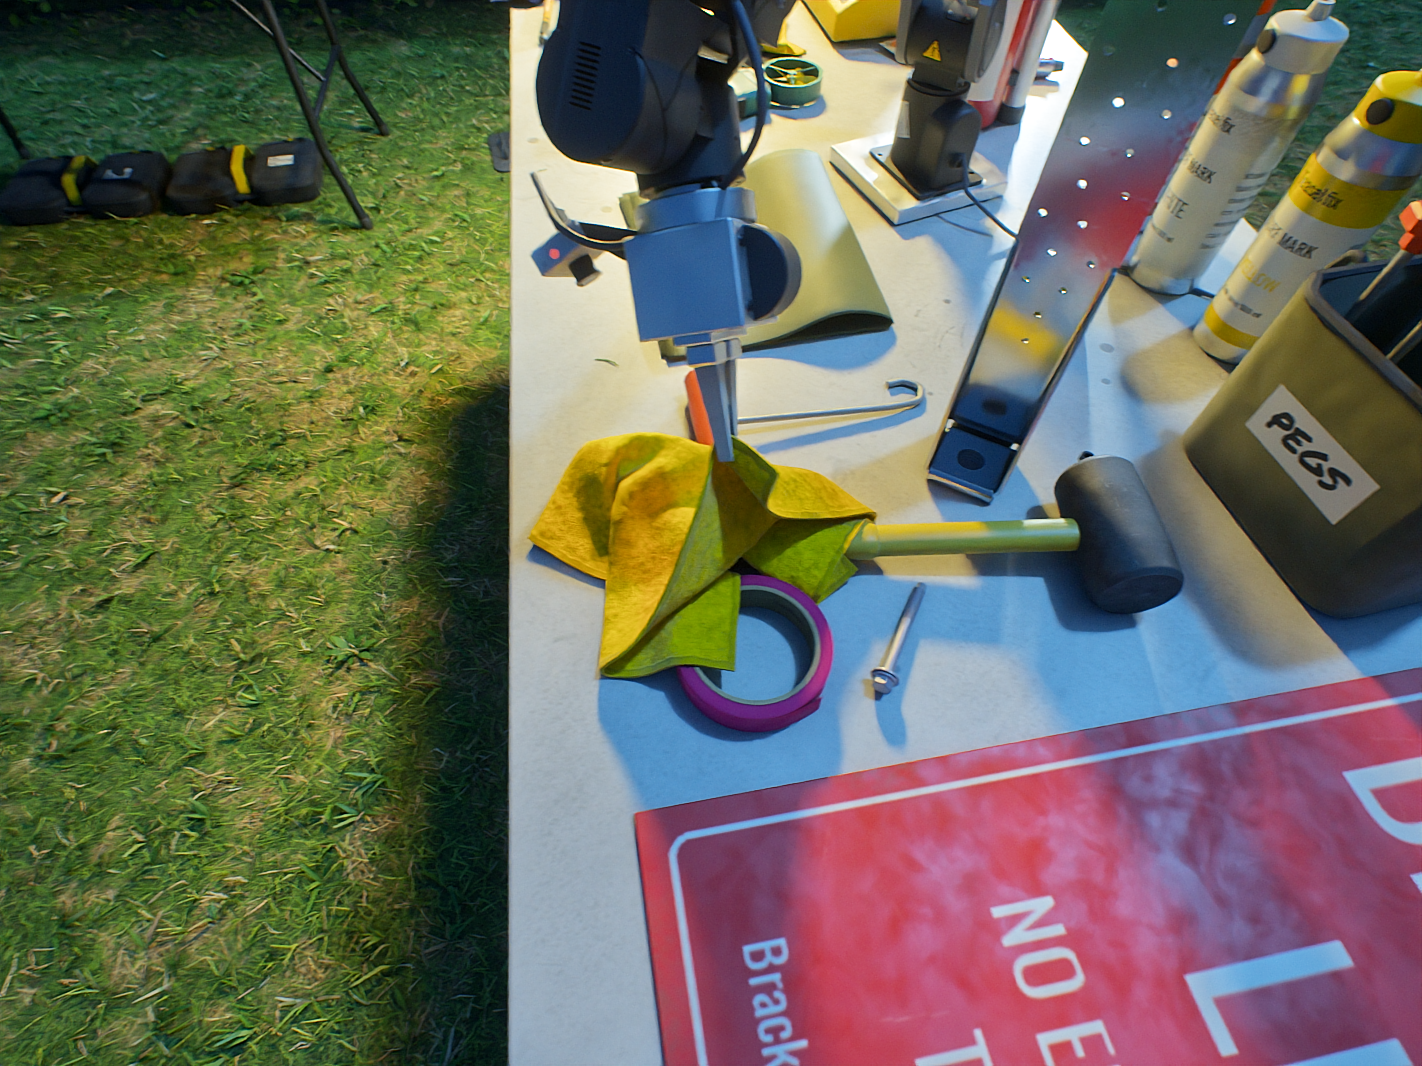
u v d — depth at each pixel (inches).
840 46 39.44
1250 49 24.68
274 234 78.03
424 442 61.86
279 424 62.86
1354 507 18.41
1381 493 17.73
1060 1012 14.82
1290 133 22.97
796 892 16.02
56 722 47.51
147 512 57.26
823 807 17.03
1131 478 20.06
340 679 49.89
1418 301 20.41
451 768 46.58
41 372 66.13
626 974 15.30
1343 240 21.62
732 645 18.62
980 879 16.20
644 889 16.03
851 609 20.19
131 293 72.40
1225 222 25.35
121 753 46.93
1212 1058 14.42
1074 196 17.00
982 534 20.11
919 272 28.56
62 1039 38.49
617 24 12.17
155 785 45.83
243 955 40.71
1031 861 16.41
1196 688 18.97
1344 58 103.35
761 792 17.21
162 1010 39.24
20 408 63.64
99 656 50.68
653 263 15.38
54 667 50.19
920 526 20.38
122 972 40.20
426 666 50.47
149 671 50.09
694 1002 14.86
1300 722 18.28
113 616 52.42
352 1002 39.52
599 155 13.01
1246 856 16.51
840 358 25.80
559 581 20.60
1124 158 15.97
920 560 21.10
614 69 12.42
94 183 78.70
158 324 69.88
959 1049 14.46
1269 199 83.39
